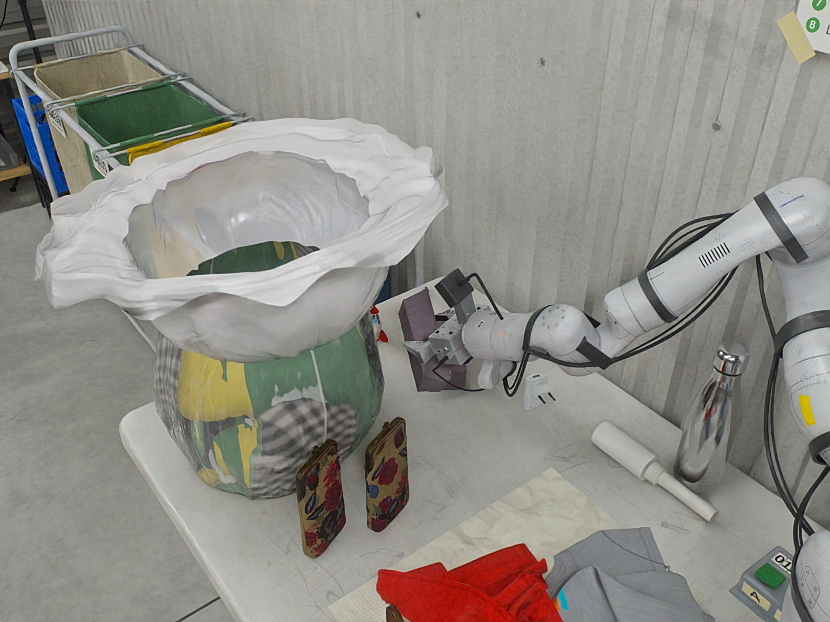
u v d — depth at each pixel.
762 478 1.273
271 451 1.127
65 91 2.725
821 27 0.945
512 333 1.116
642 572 1.094
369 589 1.099
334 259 0.886
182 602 1.926
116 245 1.072
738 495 1.230
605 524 1.186
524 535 1.171
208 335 0.979
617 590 1.038
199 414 1.129
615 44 1.195
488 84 1.456
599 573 1.053
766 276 1.146
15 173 3.410
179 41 2.585
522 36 1.343
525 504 1.217
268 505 1.220
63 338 2.764
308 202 1.297
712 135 1.132
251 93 2.294
